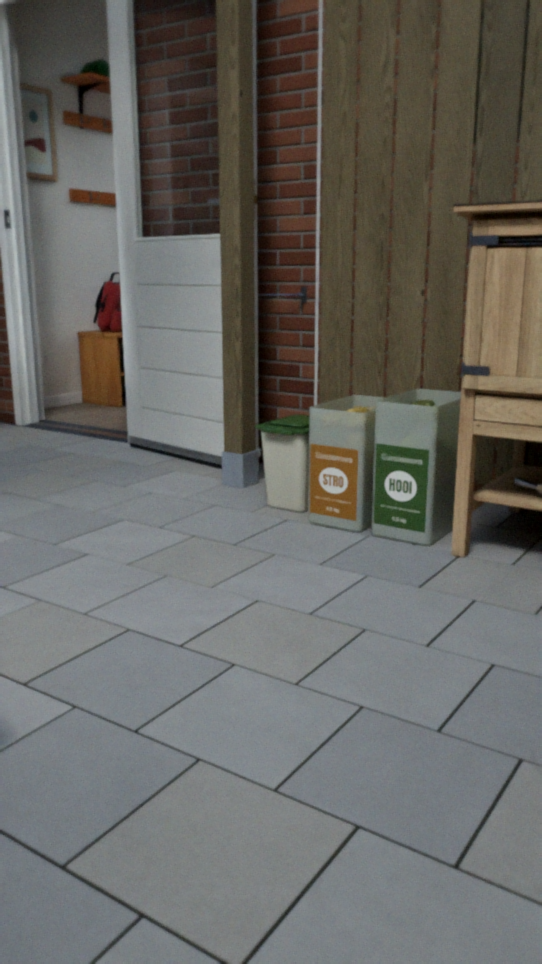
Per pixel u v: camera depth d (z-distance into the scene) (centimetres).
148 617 186.7
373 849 111.6
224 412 296.2
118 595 199.4
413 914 100.3
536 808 120.1
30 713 146.2
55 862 109.6
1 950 95.0
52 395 476.1
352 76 278.4
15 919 99.6
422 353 286.6
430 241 275.5
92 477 314.9
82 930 97.9
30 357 419.4
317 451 248.9
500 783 126.0
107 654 168.8
